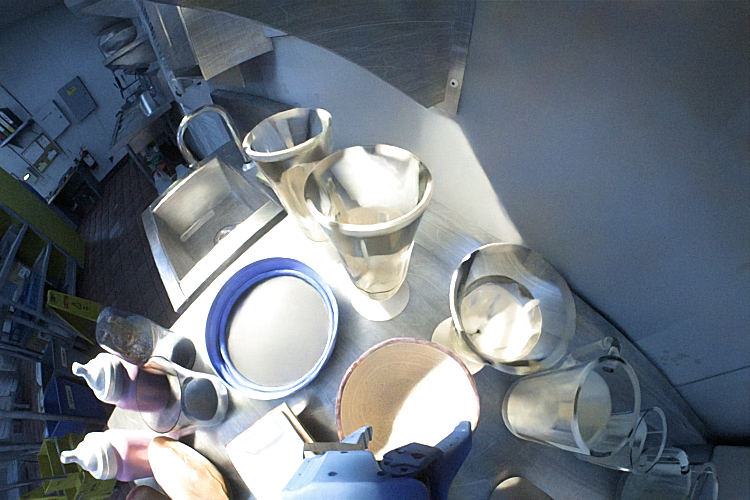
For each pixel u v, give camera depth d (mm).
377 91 220
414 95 150
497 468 216
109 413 809
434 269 332
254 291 312
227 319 291
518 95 140
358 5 70
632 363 191
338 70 223
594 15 54
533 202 204
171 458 161
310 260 338
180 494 137
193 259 534
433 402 239
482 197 244
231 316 295
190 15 108
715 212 68
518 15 88
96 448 94
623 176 123
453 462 106
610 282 191
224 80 284
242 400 249
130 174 2056
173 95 837
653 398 184
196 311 299
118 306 1199
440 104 187
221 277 325
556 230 205
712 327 100
